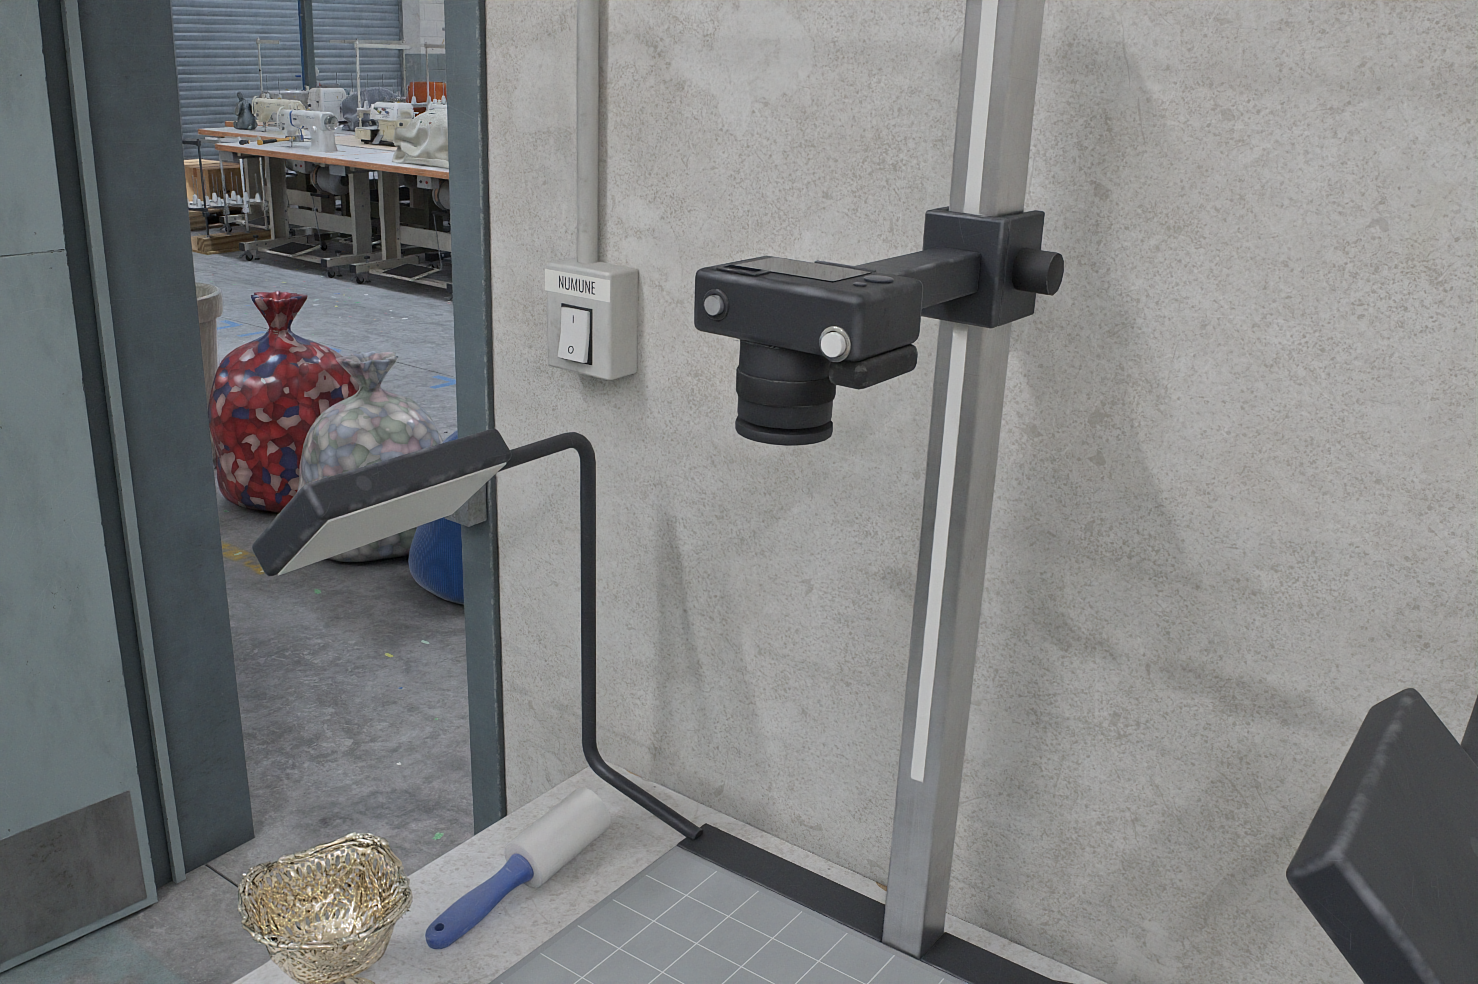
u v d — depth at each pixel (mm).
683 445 1314
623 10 1221
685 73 1197
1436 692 938
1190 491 1013
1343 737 988
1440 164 851
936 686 1058
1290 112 899
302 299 4105
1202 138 940
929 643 1050
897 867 1131
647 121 1237
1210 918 1095
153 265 2078
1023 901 1206
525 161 1344
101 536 2058
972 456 986
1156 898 1121
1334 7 865
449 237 7769
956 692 1068
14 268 1856
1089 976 1156
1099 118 981
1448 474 897
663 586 1381
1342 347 918
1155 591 1051
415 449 3761
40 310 1899
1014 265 936
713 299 765
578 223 1291
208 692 2353
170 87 2031
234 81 13772
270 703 3019
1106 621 1084
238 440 4046
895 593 1205
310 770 2756
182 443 2196
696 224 1234
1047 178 1018
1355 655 967
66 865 2146
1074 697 1120
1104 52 966
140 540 2171
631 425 1349
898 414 1154
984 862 1222
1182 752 1072
